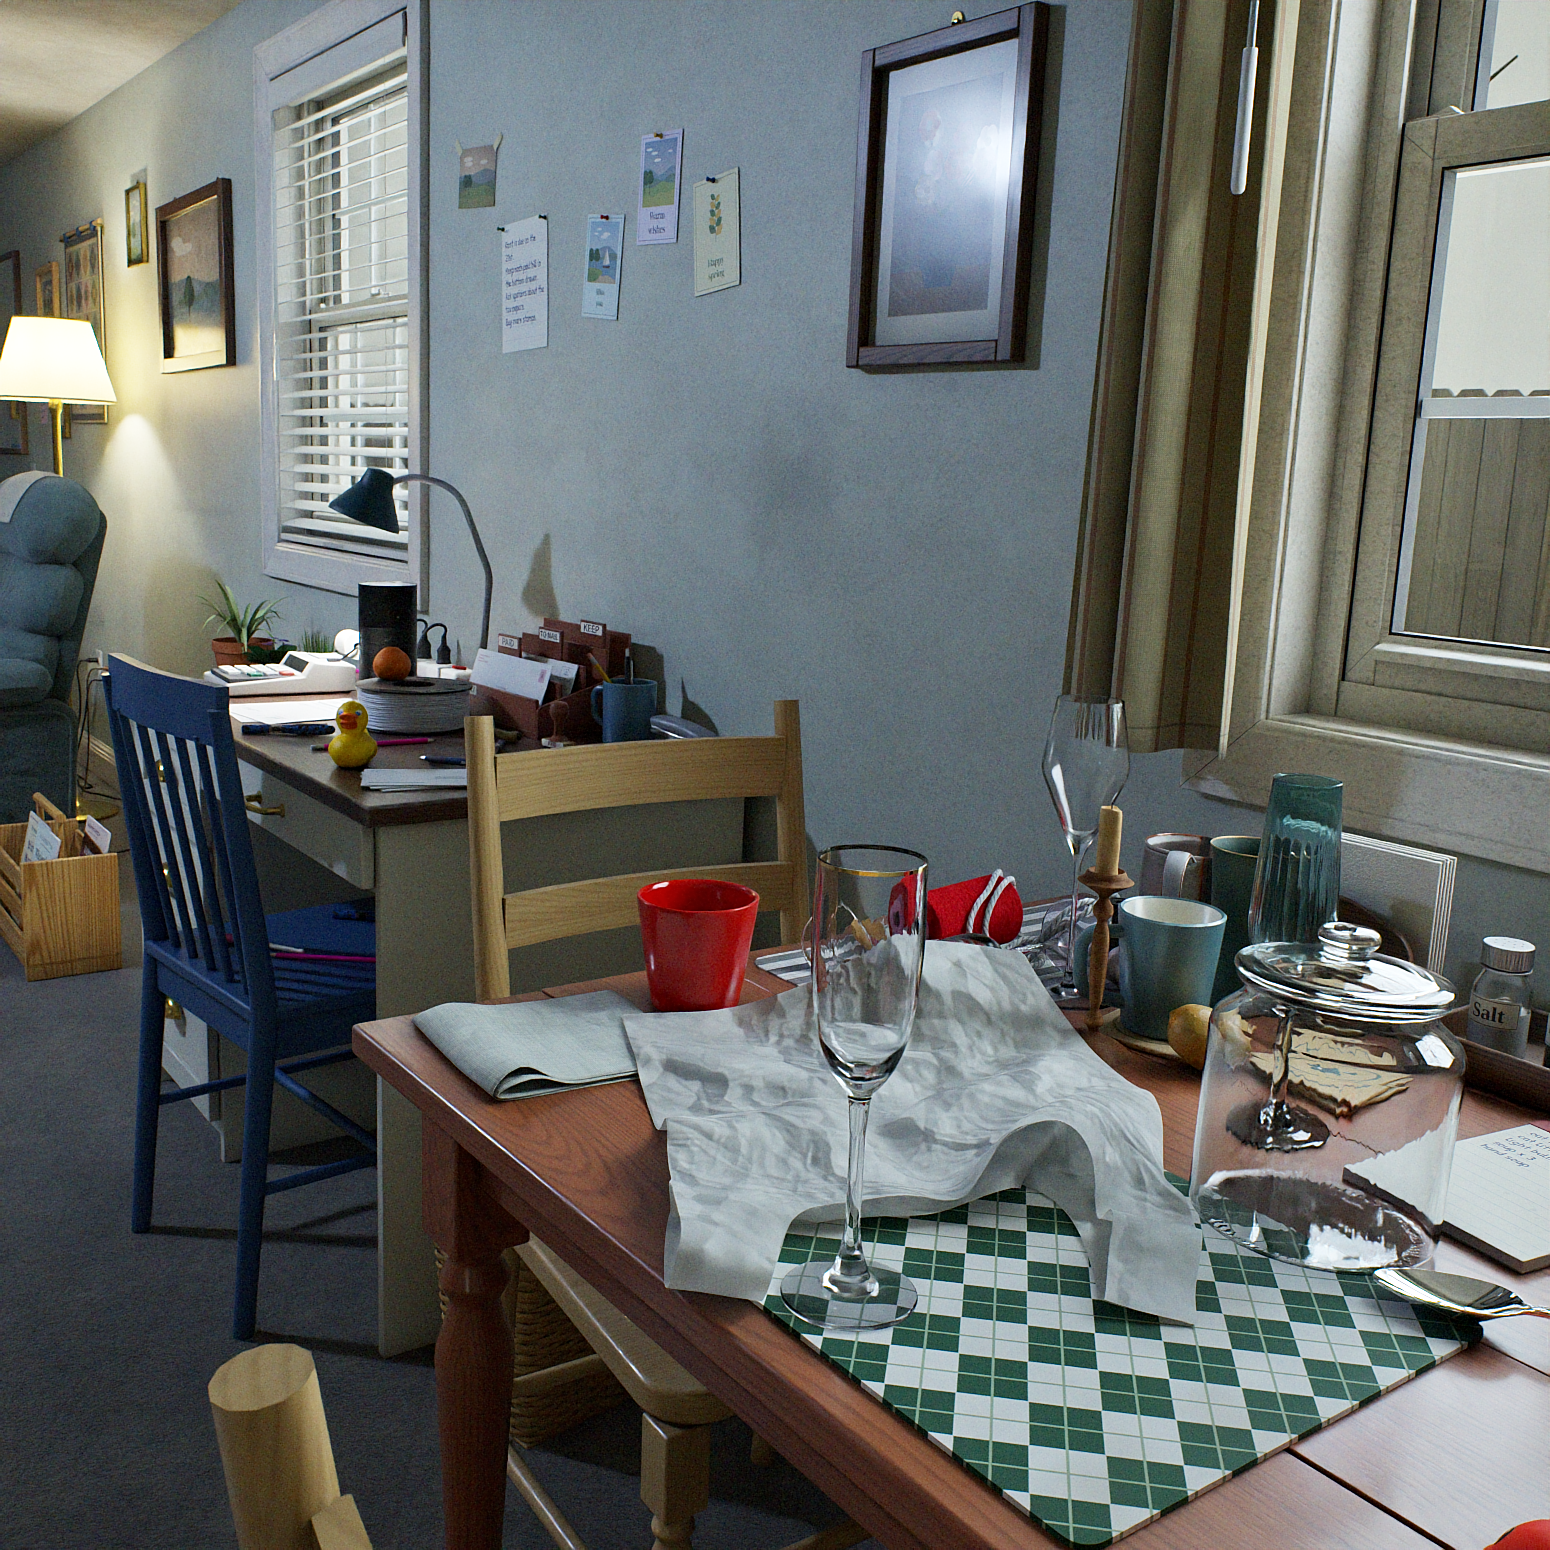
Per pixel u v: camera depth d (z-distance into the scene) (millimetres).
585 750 1567
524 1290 1795
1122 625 1440
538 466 2695
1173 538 1430
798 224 2055
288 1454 406
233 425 4031
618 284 2430
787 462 2115
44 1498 1724
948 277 1822
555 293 2599
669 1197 900
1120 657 1445
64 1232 2310
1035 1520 631
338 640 2816
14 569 3876
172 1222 2354
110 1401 1905
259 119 3655
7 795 3718
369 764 2108
